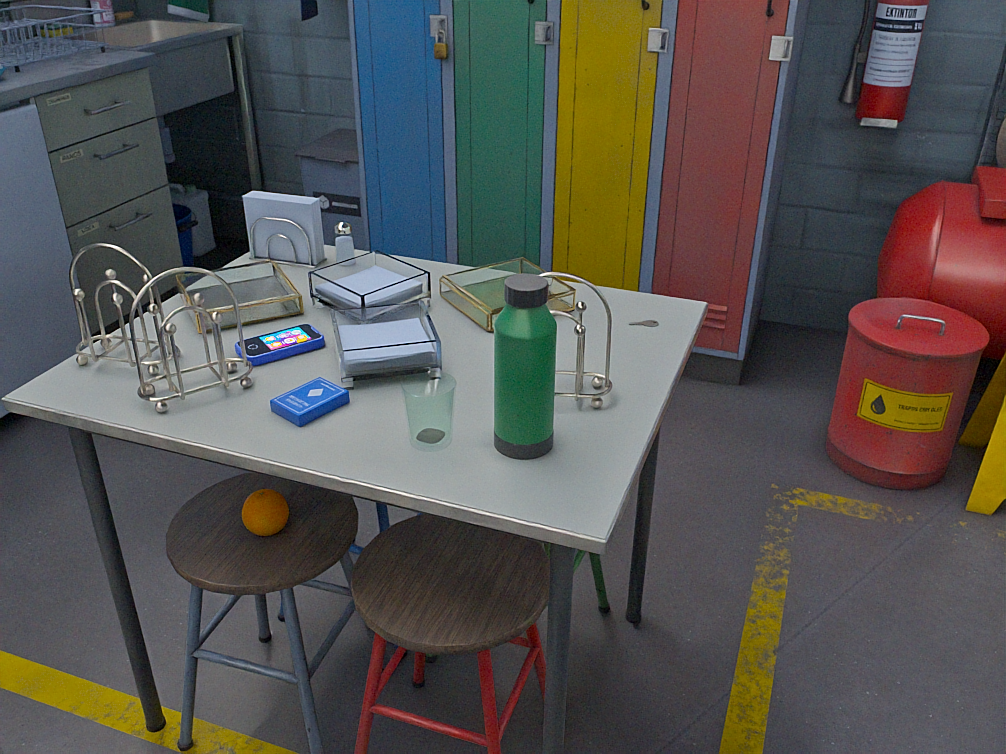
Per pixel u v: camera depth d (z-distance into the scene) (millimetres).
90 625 1952
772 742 1702
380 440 1245
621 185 2695
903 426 2306
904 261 2556
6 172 2473
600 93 2593
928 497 2372
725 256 2683
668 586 2071
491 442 1243
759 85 2435
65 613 1983
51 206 2636
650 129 2590
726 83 2462
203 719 1739
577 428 1275
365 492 1165
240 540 1507
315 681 1822
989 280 2450
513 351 1132
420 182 2925
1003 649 1910
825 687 1818
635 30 2482
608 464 1199
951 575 2109
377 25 2734
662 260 2757
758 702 1783
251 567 1449
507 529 1109
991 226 2461
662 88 2525
